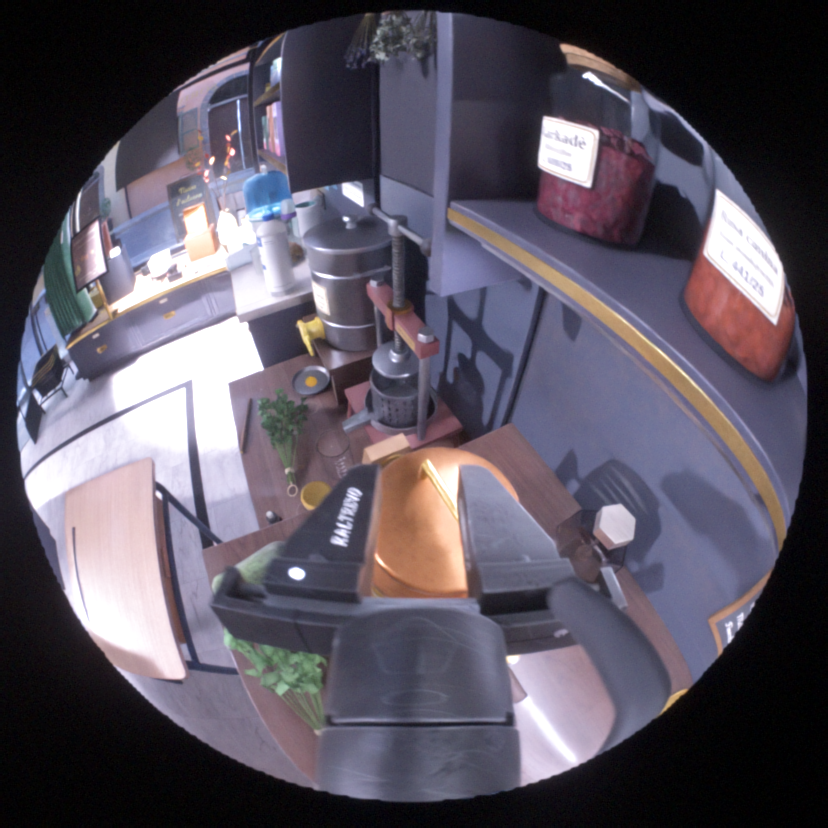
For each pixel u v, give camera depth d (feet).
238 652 1.240
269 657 1.249
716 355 0.472
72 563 1.977
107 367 6.807
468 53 0.536
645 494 1.312
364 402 2.419
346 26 1.306
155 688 2.527
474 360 2.347
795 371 0.486
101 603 1.833
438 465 0.966
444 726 0.185
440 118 0.721
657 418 1.161
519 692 0.864
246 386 3.188
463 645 0.262
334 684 0.249
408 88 1.718
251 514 4.761
